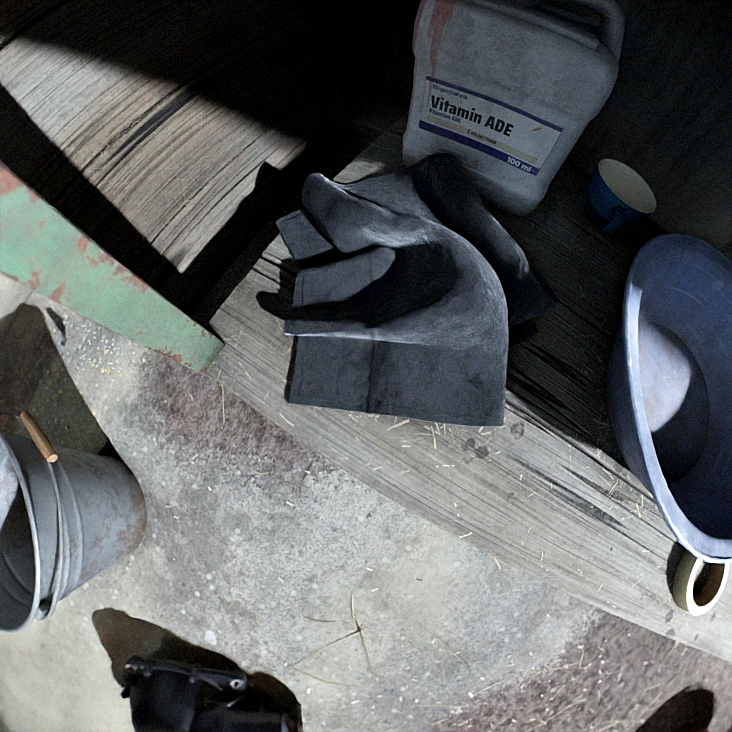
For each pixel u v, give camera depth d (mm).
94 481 343
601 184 276
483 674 371
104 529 324
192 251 424
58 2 81
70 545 251
